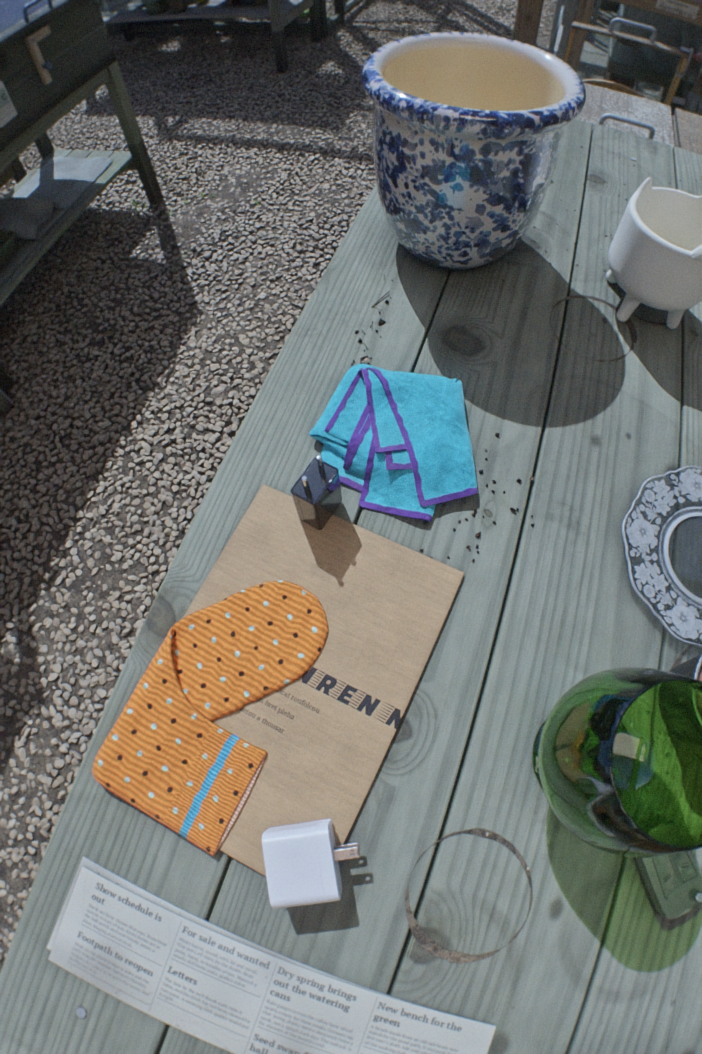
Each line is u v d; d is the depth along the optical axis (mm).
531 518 411
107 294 1599
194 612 377
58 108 1228
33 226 1432
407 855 313
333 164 1875
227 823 317
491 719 348
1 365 1490
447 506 417
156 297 1581
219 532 412
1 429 1404
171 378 1434
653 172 623
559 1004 267
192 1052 258
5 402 1390
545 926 290
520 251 544
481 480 426
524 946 285
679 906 275
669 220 461
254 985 277
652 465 429
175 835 319
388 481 413
